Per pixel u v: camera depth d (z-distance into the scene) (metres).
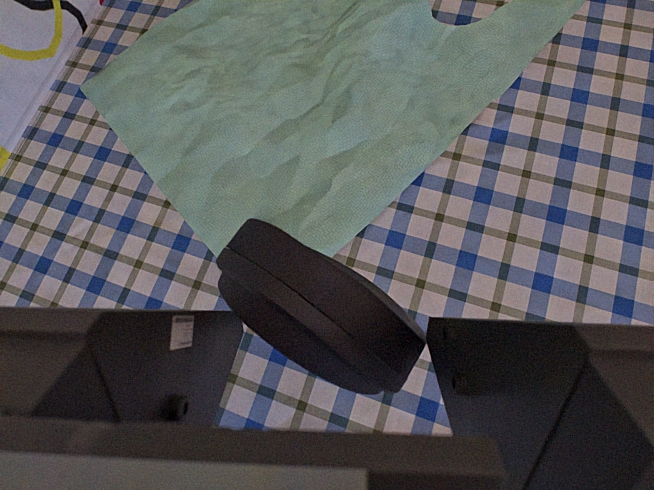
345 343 0.116
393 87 0.379
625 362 0.053
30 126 0.439
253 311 0.123
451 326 0.113
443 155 0.374
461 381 0.101
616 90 0.374
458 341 0.110
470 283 0.337
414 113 0.372
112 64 0.433
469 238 0.348
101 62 0.455
